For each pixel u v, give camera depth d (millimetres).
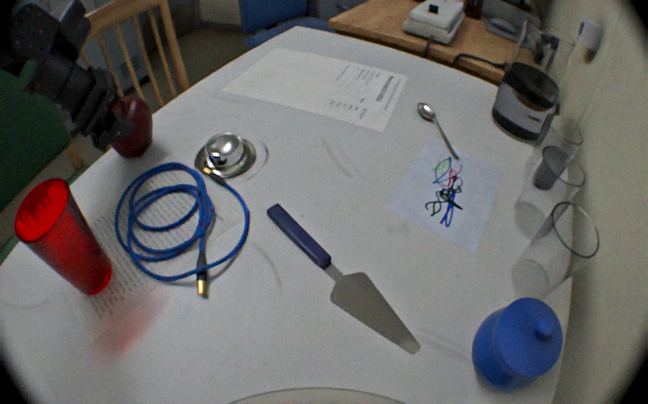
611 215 312
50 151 649
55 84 272
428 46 758
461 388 254
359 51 701
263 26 1451
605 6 393
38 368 215
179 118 510
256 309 308
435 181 435
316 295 322
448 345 286
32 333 241
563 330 284
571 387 235
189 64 2182
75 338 255
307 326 299
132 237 345
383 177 435
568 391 235
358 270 343
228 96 554
